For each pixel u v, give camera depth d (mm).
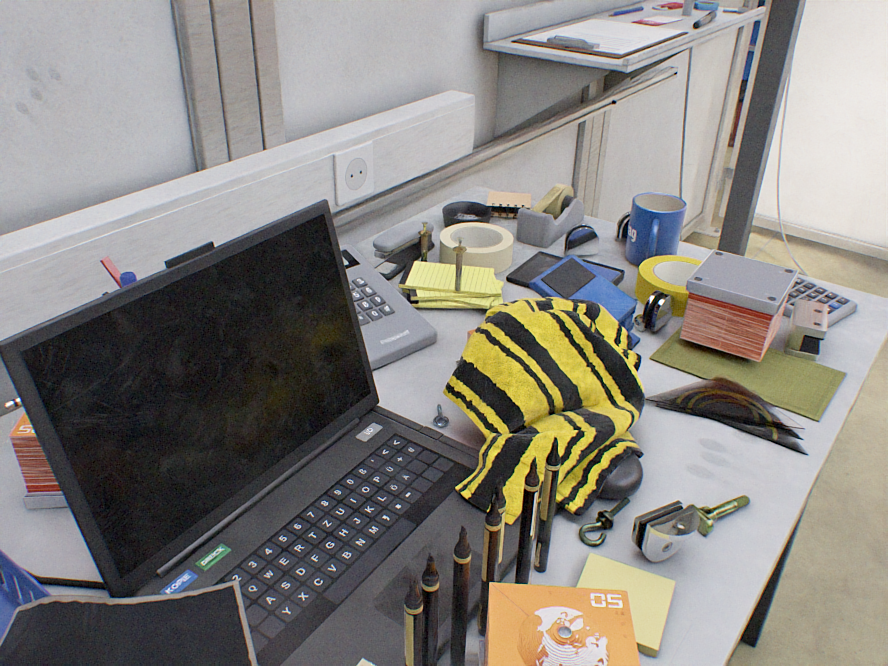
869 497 1859
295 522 713
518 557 648
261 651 597
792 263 2950
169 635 606
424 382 937
